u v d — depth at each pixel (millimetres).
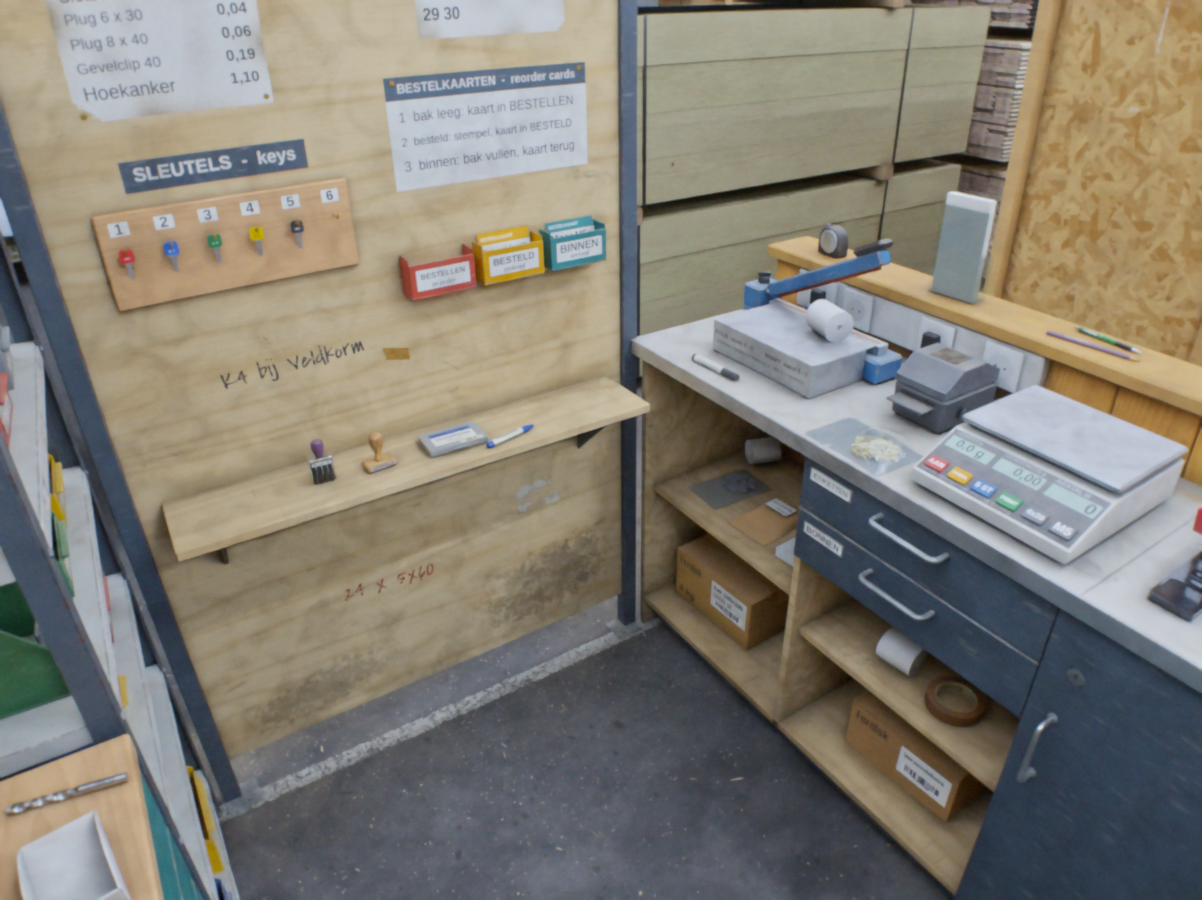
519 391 1874
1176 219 2217
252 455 1593
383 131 1473
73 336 1325
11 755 875
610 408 1834
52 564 818
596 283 1864
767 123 3491
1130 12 2159
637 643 2347
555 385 1921
